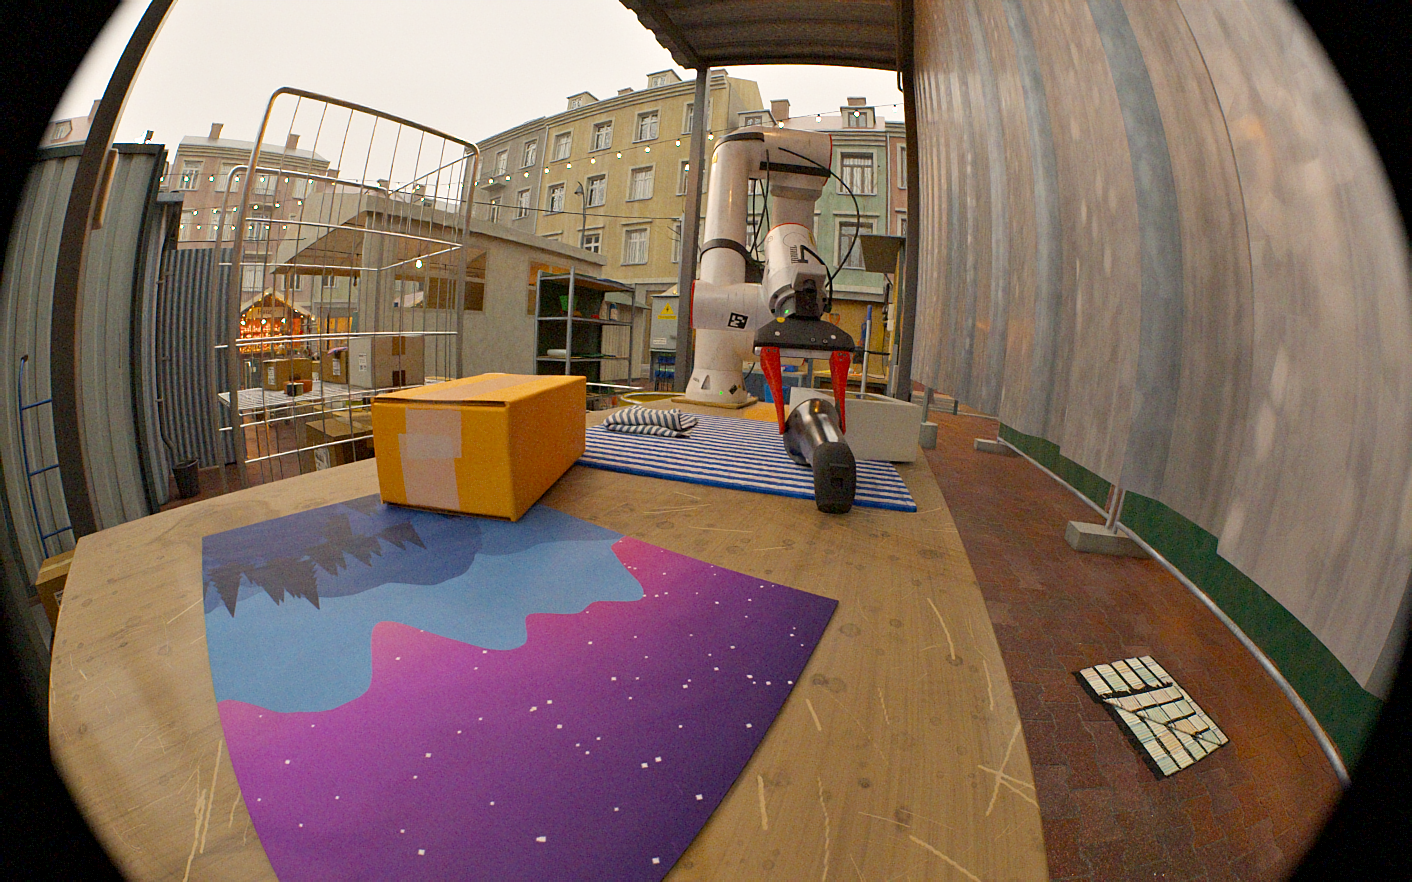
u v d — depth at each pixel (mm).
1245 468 57
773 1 1034
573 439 427
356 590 174
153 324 1241
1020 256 283
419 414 263
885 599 223
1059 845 500
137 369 878
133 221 613
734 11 1125
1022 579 1858
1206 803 331
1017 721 122
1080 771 695
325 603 156
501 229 4171
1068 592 1676
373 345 1069
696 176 1615
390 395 270
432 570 209
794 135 728
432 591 190
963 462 4539
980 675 154
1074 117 146
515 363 4852
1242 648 820
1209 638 1002
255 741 69
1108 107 108
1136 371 124
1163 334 110
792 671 163
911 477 482
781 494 395
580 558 248
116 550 99
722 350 977
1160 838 343
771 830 92
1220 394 79
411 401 266
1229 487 71
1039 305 249
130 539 118
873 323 4745
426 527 259
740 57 1448
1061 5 108
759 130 730
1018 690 1096
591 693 143
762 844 87
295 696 97
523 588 208
